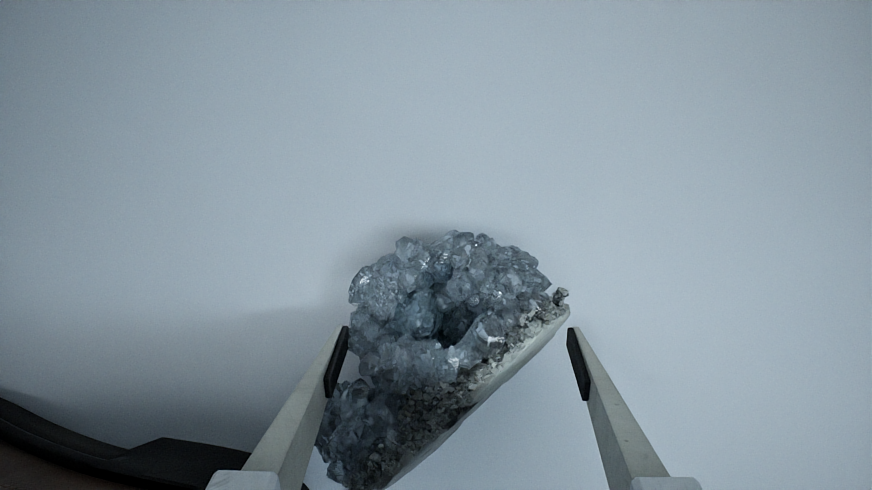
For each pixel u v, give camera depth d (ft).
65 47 0.803
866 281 0.733
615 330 0.747
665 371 0.741
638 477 0.421
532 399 0.748
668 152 0.753
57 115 0.799
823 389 0.729
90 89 0.798
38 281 0.790
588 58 0.764
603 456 0.521
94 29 0.802
